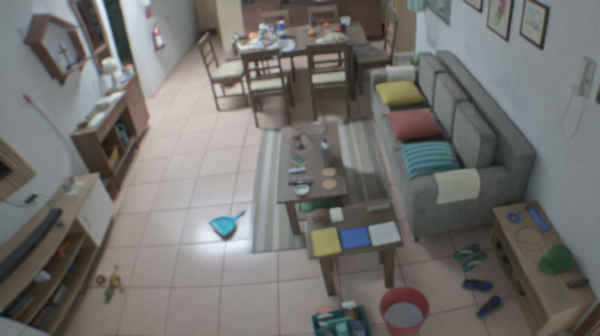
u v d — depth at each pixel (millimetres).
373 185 3212
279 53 3413
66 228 1925
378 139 3780
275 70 5166
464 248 2680
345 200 3056
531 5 2164
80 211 2122
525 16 2268
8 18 1967
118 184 2970
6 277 1582
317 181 2608
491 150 2475
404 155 2751
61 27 2361
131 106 3406
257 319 2140
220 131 3871
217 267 2442
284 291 2335
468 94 3053
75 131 2512
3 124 1867
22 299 1644
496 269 2523
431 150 2704
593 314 1845
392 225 2161
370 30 5897
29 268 1647
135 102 3510
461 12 3400
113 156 2952
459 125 2750
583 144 1915
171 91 4738
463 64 3569
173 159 3447
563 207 2178
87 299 2007
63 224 1940
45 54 2140
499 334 2106
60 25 2337
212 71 5238
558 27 1962
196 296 2217
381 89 3541
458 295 2354
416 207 2428
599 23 1596
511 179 2462
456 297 2342
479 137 2430
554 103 2152
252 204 2986
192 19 6261
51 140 2232
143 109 3731
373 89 3785
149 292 2168
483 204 2537
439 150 2711
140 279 2243
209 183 3175
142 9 4005
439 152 2689
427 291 2381
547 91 2210
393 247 2051
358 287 2395
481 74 3184
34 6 2144
